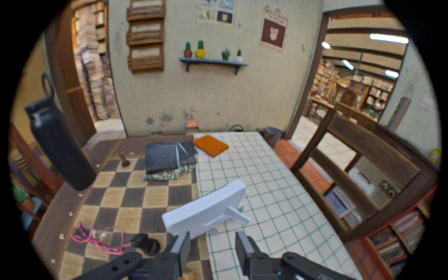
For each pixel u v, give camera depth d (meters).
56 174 0.736
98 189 0.190
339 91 5.770
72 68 0.823
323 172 1.421
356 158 0.704
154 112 1.310
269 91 1.507
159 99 1.237
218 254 0.146
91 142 1.363
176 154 0.287
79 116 1.159
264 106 1.636
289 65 1.317
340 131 0.315
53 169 0.699
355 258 0.482
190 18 0.797
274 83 1.447
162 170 0.251
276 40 1.086
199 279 0.112
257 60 1.219
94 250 0.098
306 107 3.668
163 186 0.238
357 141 0.259
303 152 0.455
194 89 1.282
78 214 0.130
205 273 0.121
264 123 1.821
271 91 1.513
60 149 0.116
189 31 0.882
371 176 0.739
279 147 1.831
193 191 0.241
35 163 0.131
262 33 1.017
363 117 1.837
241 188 0.146
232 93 1.421
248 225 0.191
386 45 1.059
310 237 0.167
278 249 0.154
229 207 0.156
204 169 0.296
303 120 3.367
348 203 0.765
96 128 1.724
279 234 0.177
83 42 0.979
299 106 1.688
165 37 0.858
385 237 0.389
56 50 0.450
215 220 0.165
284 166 0.336
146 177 0.231
